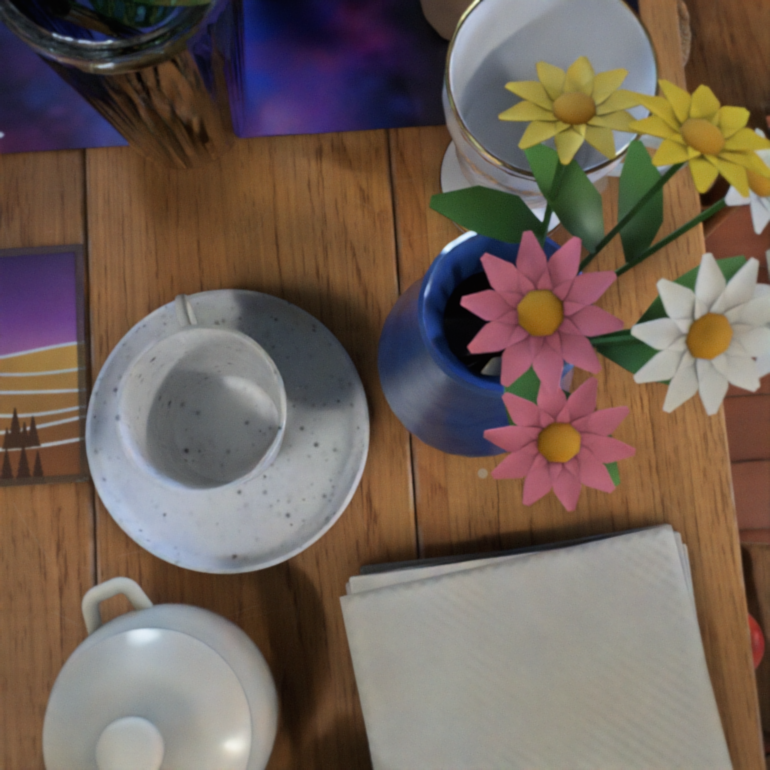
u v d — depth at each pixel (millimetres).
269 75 526
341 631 488
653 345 224
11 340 505
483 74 447
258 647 487
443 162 515
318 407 499
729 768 450
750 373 233
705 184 230
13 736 481
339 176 520
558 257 235
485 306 243
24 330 506
